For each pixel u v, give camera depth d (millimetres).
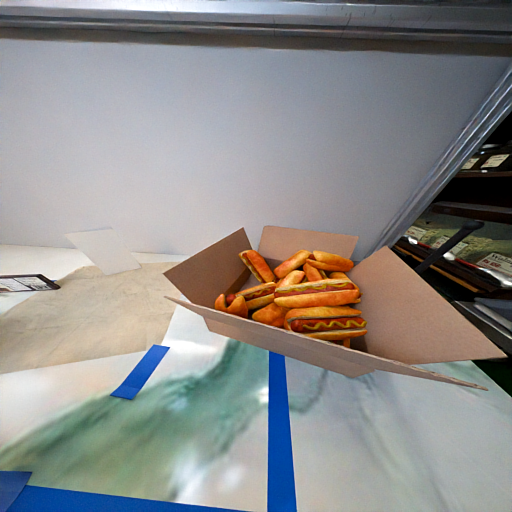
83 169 435
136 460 180
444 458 192
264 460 184
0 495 157
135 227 569
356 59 277
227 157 395
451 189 912
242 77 299
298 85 302
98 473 171
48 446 186
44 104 343
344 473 179
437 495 169
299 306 259
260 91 311
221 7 229
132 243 627
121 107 339
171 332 330
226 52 279
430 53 268
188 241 602
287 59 281
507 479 180
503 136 736
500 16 222
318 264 375
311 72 290
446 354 164
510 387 607
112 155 407
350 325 230
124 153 402
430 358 174
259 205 482
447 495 169
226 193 461
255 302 323
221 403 229
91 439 193
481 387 107
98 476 170
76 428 200
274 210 491
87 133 376
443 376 112
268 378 261
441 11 222
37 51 291
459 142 339
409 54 270
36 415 209
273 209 488
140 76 306
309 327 201
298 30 252
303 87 304
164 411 219
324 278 397
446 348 167
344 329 233
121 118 353
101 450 185
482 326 387
